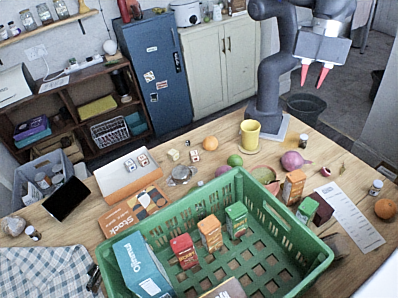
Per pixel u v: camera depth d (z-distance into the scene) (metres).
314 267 0.450
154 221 0.535
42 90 1.479
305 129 0.926
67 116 1.766
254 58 2.179
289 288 0.513
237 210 0.553
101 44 1.786
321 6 0.511
